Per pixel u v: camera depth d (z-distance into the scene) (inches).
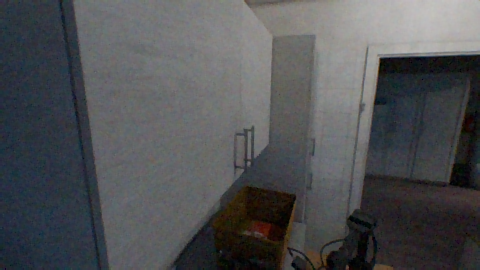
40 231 13.89
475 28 58.48
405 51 63.63
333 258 32.70
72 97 10.80
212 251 48.34
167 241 17.84
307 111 53.19
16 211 14.29
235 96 30.63
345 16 66.95
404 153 168.67
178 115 18.01
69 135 11.37
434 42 61.66
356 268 42.18
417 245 102.39
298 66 51.85
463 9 58.48
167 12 15.79
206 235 53.12
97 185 11.58
